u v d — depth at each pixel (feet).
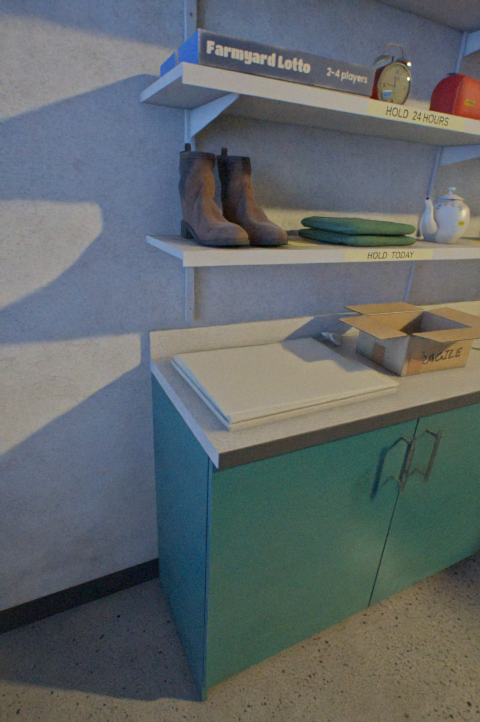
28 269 3.079
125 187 3.158
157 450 4.041
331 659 4.197
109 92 2.878
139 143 3.084
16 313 3.159
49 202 2.973
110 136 2.983
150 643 4.251
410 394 3.356
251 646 3.667
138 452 4.158
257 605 3.456
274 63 2.405
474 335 3.474
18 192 2.867
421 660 4.235
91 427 3.816
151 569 4.873
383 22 3.562
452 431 3.777
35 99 2.712
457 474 4.149
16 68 2.610
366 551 3.929
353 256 3.149
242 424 2.701
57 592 4.378
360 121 3.179
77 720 3.607
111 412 3.848
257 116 3.212
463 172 4.653
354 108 2.679
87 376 3.608
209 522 2.831
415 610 4.752
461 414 3.732
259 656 3.797
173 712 3.700
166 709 3.719
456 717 3.779
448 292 5.348
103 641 4.245
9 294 3.088
